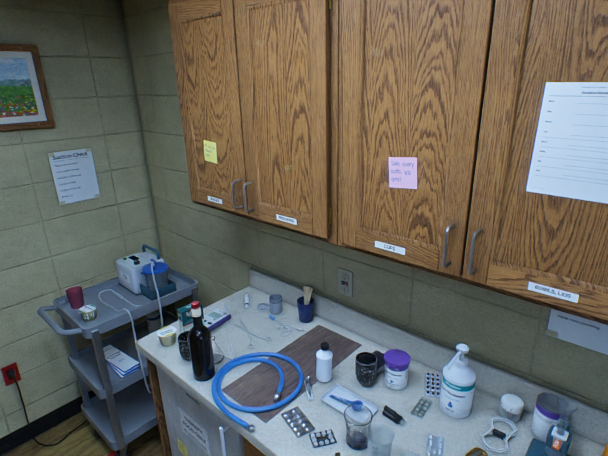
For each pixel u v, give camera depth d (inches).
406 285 58.18
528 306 47.52
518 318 48.68
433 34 34.27
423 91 36.15
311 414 50.71
